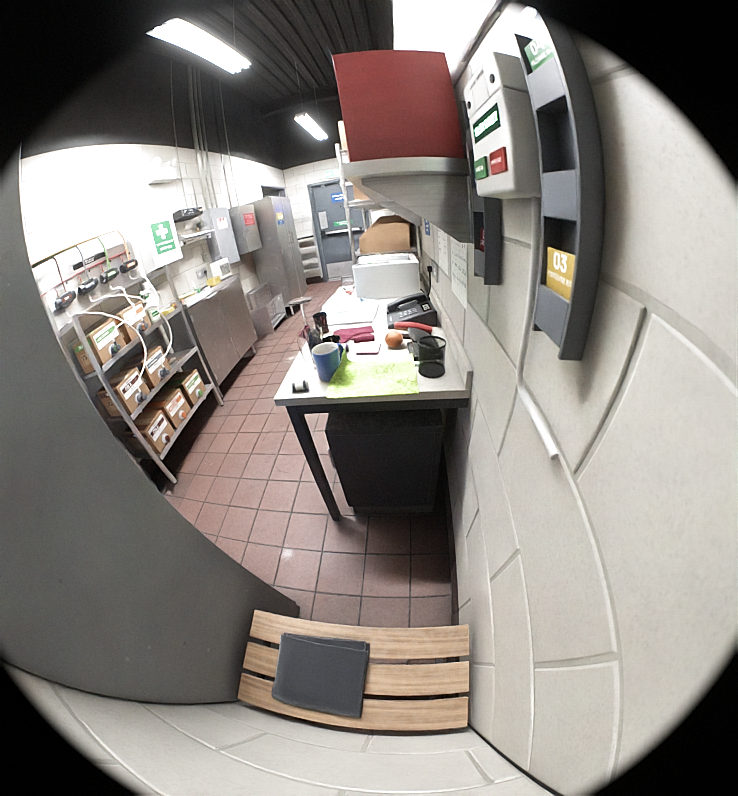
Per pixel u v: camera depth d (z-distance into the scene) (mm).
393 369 817
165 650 283
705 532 54
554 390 281
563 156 125
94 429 264
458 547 877
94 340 882
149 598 303
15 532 97
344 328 1115
